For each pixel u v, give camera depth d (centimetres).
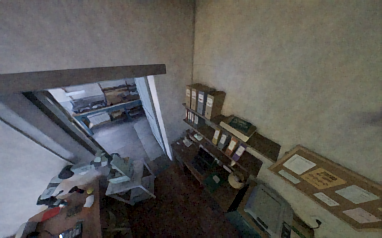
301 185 82.7
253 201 95.6
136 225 135.9
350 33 40.5
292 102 68.1
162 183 188.5
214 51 100.2
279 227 78.9
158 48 93.3
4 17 38.2
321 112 58.3
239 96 99.6
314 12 45.7
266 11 59.1
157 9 76.9
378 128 43.7
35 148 65.9
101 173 116.6
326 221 77.4
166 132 166.4
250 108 95.5
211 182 128.6
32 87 52.9
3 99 49.4
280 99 73.2
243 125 95.8
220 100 108.9
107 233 91.1
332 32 44.1
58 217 80.3
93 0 53.5
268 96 79.0
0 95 48.2
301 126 69.1
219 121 114.3
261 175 116.0
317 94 56.8
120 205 147.4
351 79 45.1
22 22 41.9
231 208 129.2
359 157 52.0
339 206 66.1
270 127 87.2
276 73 68.8
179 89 139.3
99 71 71.6
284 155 86.4
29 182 71.4
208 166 148.6
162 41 92.5
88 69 66.8
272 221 83.5
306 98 61.4
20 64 46.9
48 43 50.2
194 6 95.1
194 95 119.7
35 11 42.9
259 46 69.9
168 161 230.2
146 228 134.1
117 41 70.6
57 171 82.4
